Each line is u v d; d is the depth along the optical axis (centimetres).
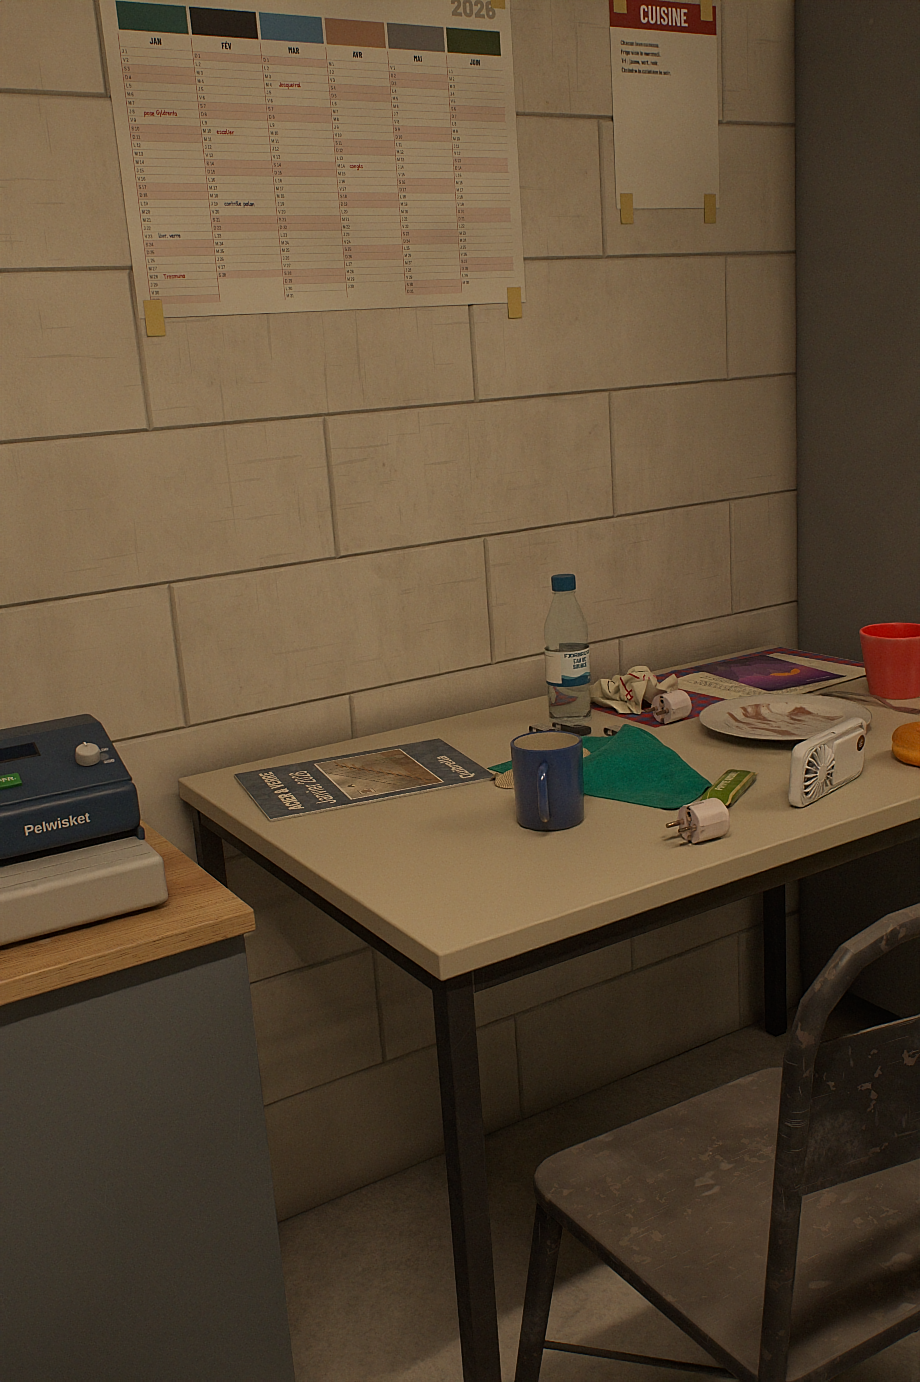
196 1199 140.4
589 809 152.5
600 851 139.3
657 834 143.1
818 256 215.8
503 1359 169.2
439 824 151.1
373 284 180.9
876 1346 108.6
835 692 192.1
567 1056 224.4
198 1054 137.5
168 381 168.4
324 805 159.4
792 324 222.8
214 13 163.5
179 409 169.8
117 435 166.4
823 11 206.1
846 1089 96.0
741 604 227.7
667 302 208.1
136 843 140.1
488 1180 206.4
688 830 137.8
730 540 224.3
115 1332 138.0
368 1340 174.2
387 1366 169.5
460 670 199.8
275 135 170.2
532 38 187.5
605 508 208.7
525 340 195.5
